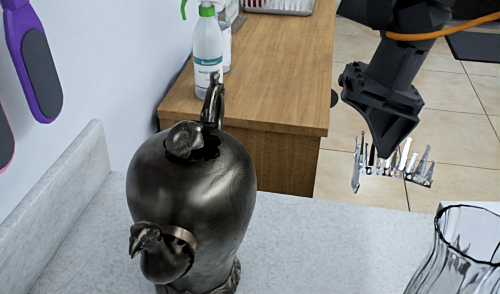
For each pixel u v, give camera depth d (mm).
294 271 575
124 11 754
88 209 664
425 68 3104
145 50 866
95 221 644
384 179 2123
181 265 404
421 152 2302
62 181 591
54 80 486
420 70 3078
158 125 992
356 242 616
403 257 596
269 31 1258
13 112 504
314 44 1187
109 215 654
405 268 581
